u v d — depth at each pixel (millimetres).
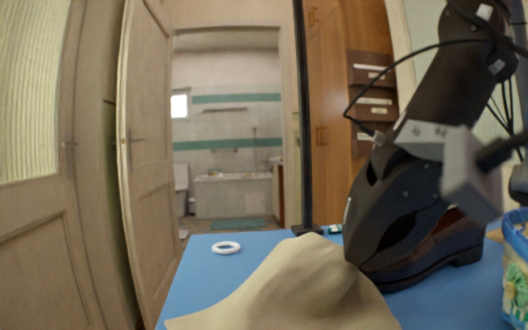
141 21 1266
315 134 1968
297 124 2189
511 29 275
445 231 331
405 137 187
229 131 4593
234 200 3997
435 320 234
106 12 1011
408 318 251
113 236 1194
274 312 251
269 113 4651
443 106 185
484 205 95
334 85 1531
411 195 202
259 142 4672
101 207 1092
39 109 781
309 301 262
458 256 341
